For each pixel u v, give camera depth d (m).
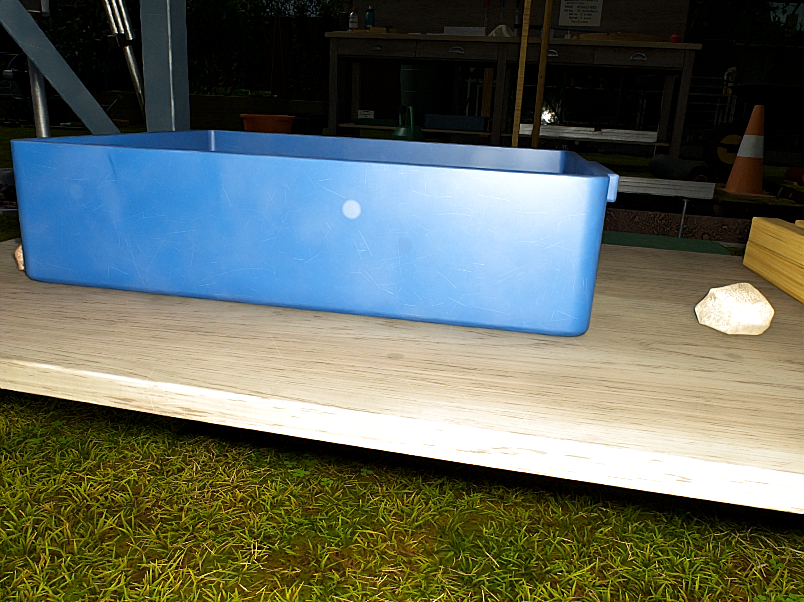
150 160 0.408
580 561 0.500
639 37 4.308
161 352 0.341
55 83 0.602
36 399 0.726
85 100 0.645
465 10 5.002
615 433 0.278
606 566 0.502
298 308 0.420
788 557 0.510
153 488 0.565
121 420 0.690
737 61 9.667
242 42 5.668
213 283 0.424
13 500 0.532
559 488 0.606
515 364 0.349
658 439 0.274
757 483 0.255
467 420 0.283
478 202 0.378
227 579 0.463
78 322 0.379
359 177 0.387
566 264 0.378
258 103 7.510
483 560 0.492
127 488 0.568
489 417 0.287
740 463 0.257
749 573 0.500
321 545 0.510
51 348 0.338
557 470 0.272
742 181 3.275
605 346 0.384
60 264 0.442
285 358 0.341
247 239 0.411
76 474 0.587
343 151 0.678
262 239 0.409
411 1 5.070
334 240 0.400
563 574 0.485
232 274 0.420
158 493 0.562
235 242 0.413
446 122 4.743
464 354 0.360
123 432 0.664
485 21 4.969
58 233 0.435
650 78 9.998
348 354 0.351
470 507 0.570
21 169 0.427
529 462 0.274
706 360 0.369
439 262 0.392
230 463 0.619
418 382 0.320
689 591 0.475
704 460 0.259
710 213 3.060
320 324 0.397
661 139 4.902
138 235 0.424
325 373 0.325
